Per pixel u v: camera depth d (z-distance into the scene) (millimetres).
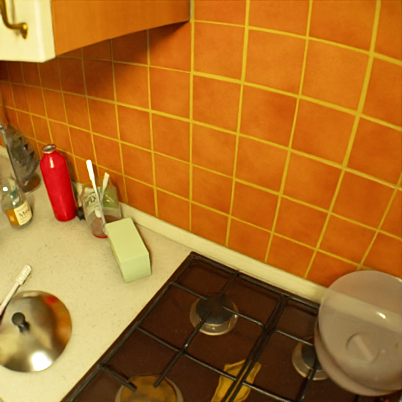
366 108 445
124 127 739
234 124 589
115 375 500
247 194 661
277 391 518
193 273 748
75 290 697
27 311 605
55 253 782
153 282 729
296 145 546
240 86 541
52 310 622
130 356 574
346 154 505
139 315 645
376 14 359
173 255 797
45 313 610
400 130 431
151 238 840
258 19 456
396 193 487
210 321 622
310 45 439
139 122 707
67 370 538
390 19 351
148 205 848
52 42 307
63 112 831
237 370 556
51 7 284
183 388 525
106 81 690
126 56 624
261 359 575
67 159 941
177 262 779
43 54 304
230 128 598
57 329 589
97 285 713
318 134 513
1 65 884
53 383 510
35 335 563
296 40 446
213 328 629
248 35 480
